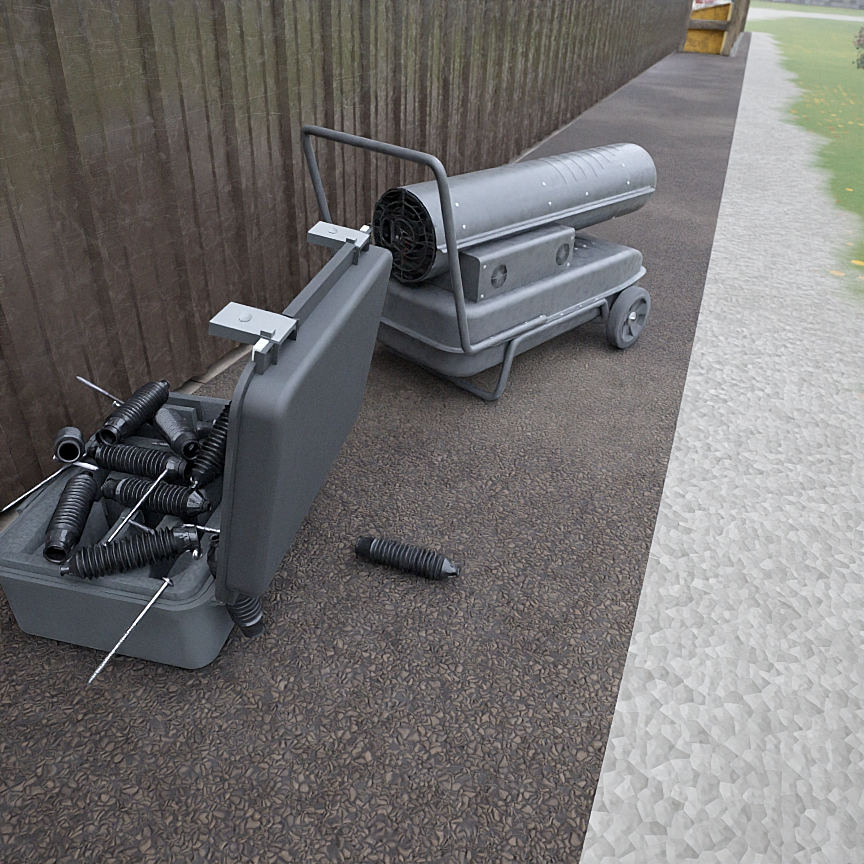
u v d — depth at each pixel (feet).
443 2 8.042
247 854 2.680
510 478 4.765
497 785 2.958
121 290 4.571
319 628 3.638
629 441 5.189
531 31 11.372
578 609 3.806
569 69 14.722
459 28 8.714
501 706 3.285
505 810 2.867
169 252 4.906
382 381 5.804
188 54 4.585
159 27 4.293
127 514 3.509
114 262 4.454
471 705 3.285
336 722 3.185
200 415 4.491
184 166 4.828
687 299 7.519
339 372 3.181
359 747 3.085
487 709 3.269
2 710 3.149
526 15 11.065
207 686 3.316
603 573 4.040
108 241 4.363
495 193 5.124
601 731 3.188
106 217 4.299
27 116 3.612
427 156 4.029
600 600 3.865
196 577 3.170
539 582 3.966
